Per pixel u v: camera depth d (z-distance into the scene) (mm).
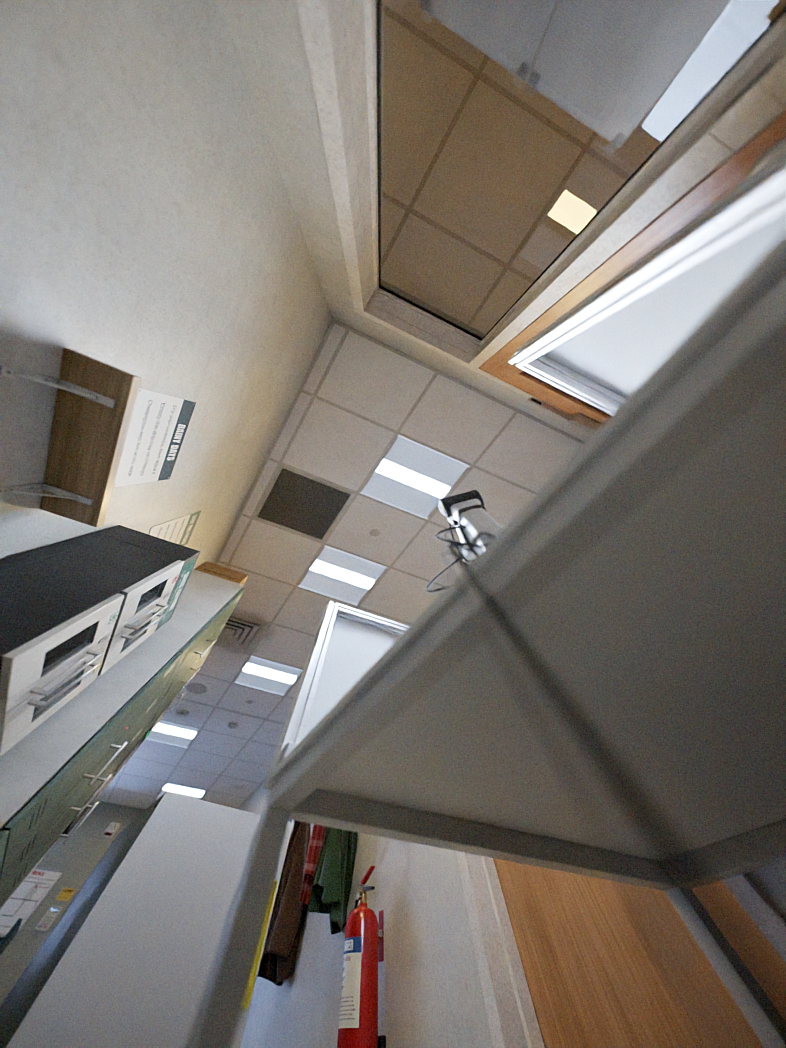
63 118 407
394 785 507
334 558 2403
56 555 774
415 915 1173
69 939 631
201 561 2048
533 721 420
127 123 466
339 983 1293
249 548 2309
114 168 483
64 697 776
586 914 854
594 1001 757
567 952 844
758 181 263
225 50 522
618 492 226
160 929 670
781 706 399
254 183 723
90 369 580
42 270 477
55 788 724
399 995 1060
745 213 278
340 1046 983
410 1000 1021
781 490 263
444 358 1527
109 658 889
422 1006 981
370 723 363
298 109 593
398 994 1064
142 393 785
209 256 730
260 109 626
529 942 924
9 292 458
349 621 1088
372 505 2133
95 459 661
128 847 774
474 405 1824
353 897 1499
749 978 58
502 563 285
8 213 412
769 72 328
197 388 973
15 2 330
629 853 625
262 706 3212
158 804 843
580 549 249
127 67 432
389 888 1346
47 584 682
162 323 722
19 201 415
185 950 663
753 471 255
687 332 472
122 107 451
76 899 829
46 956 678
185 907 713
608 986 752
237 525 2219
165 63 464
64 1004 552
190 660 1434
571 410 1480
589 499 231
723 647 350
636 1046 674
